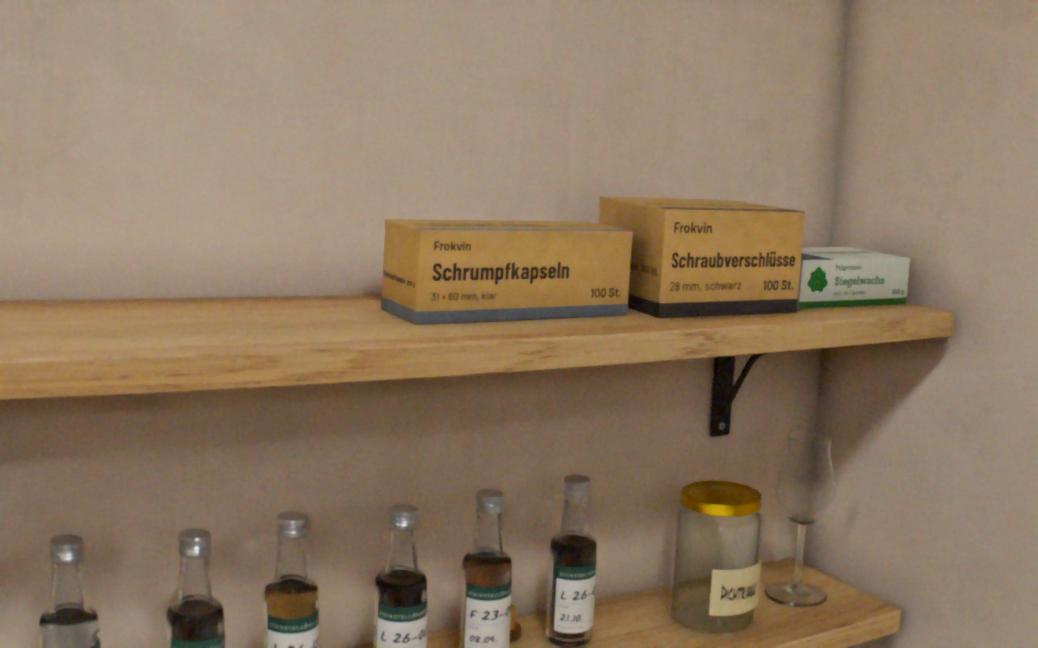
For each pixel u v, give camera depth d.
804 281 1.070
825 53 1.258
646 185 1.130
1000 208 1.099
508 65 1.030
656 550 1.172
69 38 0.807
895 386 1.199
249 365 0.710
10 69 0.783
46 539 0.817
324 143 0.934
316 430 0.946
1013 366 1.079
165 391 0.679
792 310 1.041
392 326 0.835
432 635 1.013
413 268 0.854
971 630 1.102
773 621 1.105
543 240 0.909
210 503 0.895
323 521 0.955
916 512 1.168
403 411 0.993
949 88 1.154
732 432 1.220
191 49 0.863
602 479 1.125
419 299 0.849
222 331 0.762
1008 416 1.081
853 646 1.230
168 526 0.875
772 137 1.222
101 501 0.842
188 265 0.874
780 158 1.231
